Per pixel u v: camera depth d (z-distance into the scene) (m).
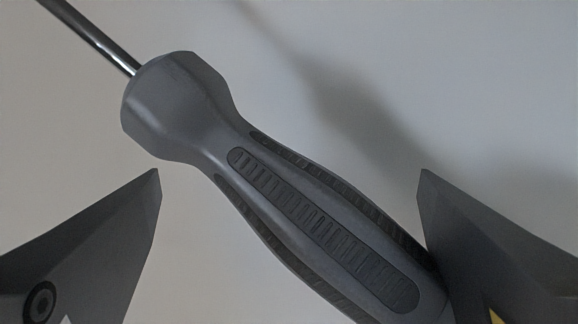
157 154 0.118
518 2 0.182
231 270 0.189
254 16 0.204
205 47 0.207
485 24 0.184
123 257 0.104
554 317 0.072
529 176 0.172
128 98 0.109
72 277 0.085
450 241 0.106
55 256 0.083
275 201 0.109
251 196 0.110
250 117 0.198
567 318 0.069
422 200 0.123
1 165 0.219
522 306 0.080
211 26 0.208
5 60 0.227
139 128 0.113
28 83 0.223
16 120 0.221
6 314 0.069
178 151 0.115
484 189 0.175
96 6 0.221
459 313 0.104
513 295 0.083
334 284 0.107
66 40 0.222
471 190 0.176
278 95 0.197
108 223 0.096
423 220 0.122
